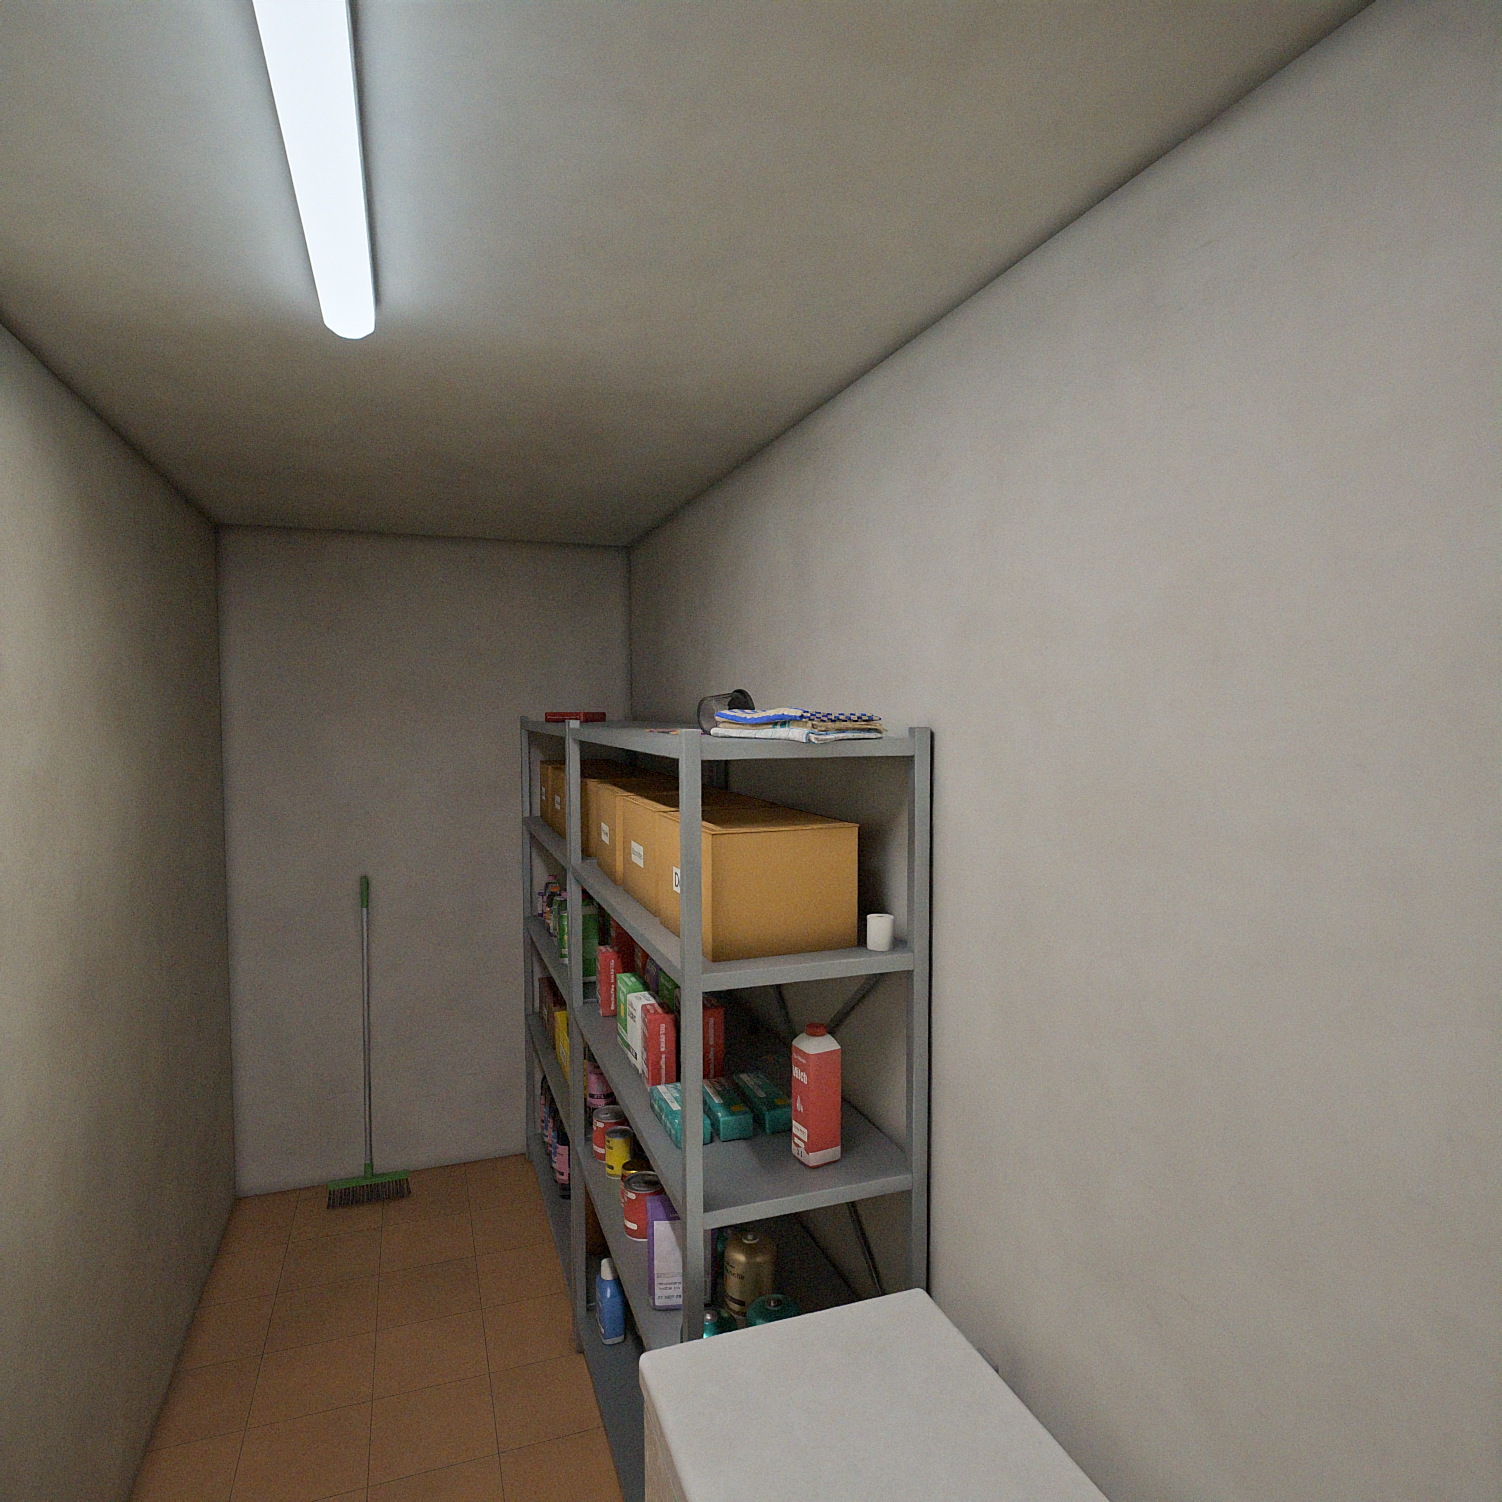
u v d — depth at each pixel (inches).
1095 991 51.13
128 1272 88.54
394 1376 103.27
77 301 61.44
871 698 75.30
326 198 44.59
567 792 105.58
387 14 36.04
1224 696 42.65
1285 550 39.54
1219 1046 43.29
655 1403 53.17
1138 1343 48.57
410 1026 148.06
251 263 56.23
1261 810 40.91
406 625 145.10
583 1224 106.47
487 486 113.20
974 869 61.93
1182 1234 45.62
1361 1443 37.10
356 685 143.13
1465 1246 33.26
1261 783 40.88
